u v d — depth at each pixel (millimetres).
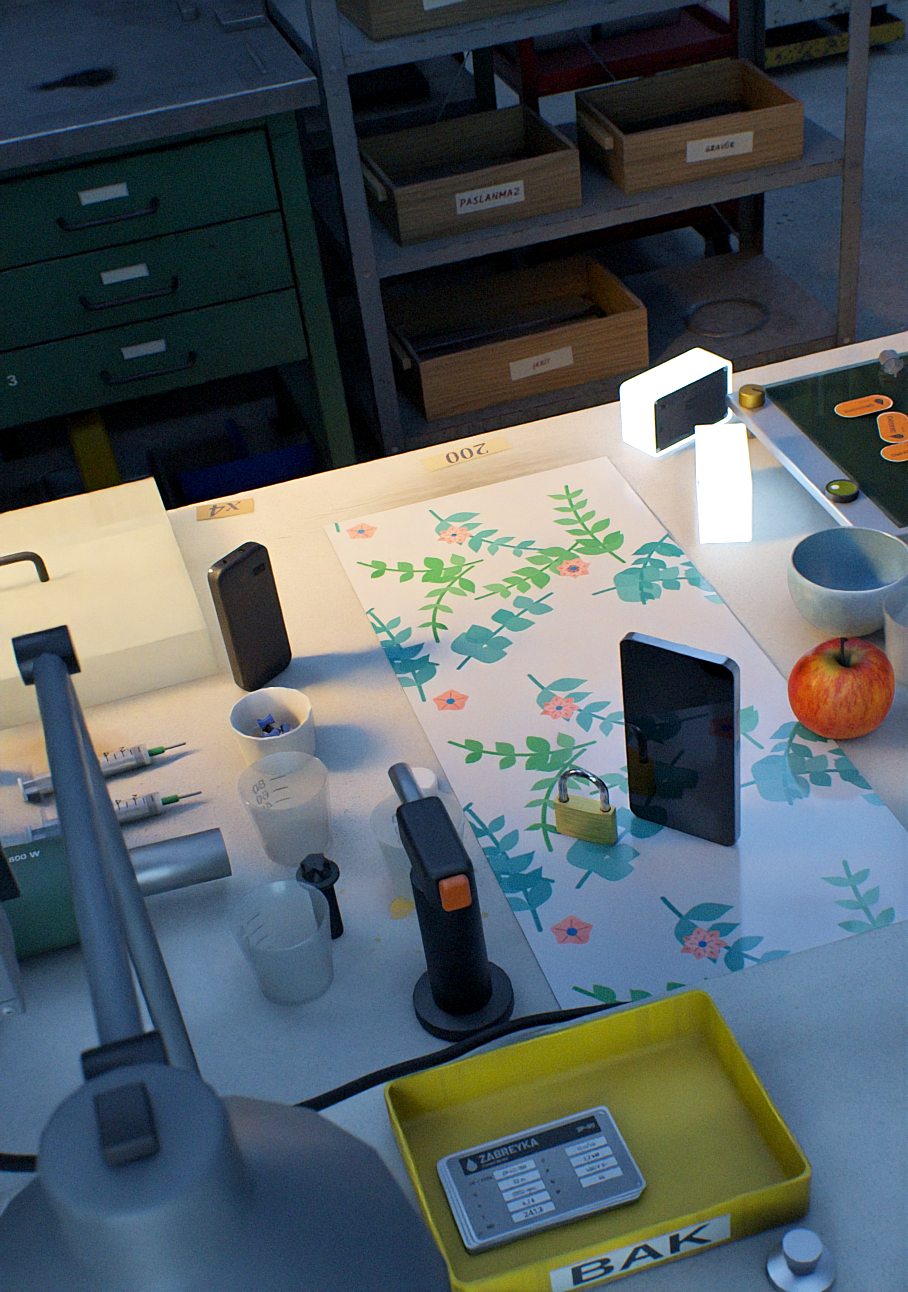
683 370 1493
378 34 2466
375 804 1189
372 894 1121
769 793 1152
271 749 1206
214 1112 461
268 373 3344
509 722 1240
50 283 2348
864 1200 850
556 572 1381
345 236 2633
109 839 763
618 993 1030
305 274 2452
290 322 2487
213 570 1228
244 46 2370
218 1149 453
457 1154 886
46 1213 493
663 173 2743
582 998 1030
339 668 1315
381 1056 1014
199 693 1309
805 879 1087
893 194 3681
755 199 3228
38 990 1086
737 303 3116
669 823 1133
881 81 4199
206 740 1264
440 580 1390
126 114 2205
